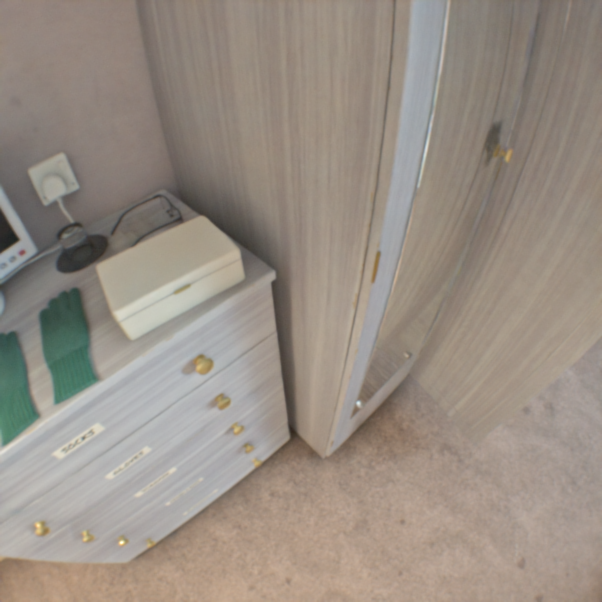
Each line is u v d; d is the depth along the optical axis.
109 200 0.667
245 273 0.500
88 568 0.829
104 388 0.378
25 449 0.326
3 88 0.365
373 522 0.978
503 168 0.594
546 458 1.037
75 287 0.488
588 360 1.332
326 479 1.104
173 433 0.568
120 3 0.411
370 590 0.809
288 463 1.154
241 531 0.977
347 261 0.421
